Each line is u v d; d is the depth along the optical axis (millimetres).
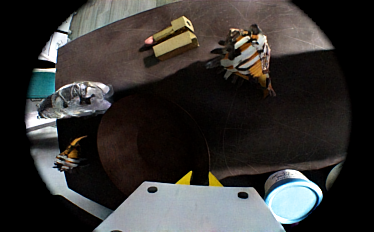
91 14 1386
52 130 1419
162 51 194
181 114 183
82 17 1451
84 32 1432
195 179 182
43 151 702
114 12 1256
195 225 52
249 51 114
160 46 195
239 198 74
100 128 210
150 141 235
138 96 183
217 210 63
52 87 1480
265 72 135
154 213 60
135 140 244
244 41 116
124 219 53
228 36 125
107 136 221
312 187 124
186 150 214
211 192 82
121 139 234
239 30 121
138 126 238
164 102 180
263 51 114
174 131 218
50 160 587
